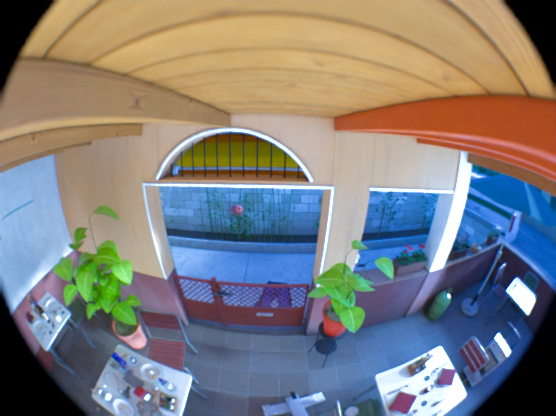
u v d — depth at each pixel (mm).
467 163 1439
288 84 529
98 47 125
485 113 207
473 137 270
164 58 256
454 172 1499
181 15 139
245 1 134
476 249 1910
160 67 294
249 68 383
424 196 4289
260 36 228
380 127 723
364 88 475
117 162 1401
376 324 2093
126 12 88
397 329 1914
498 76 104
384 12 122
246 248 3998
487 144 392
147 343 1533
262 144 1877
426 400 415
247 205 4236
